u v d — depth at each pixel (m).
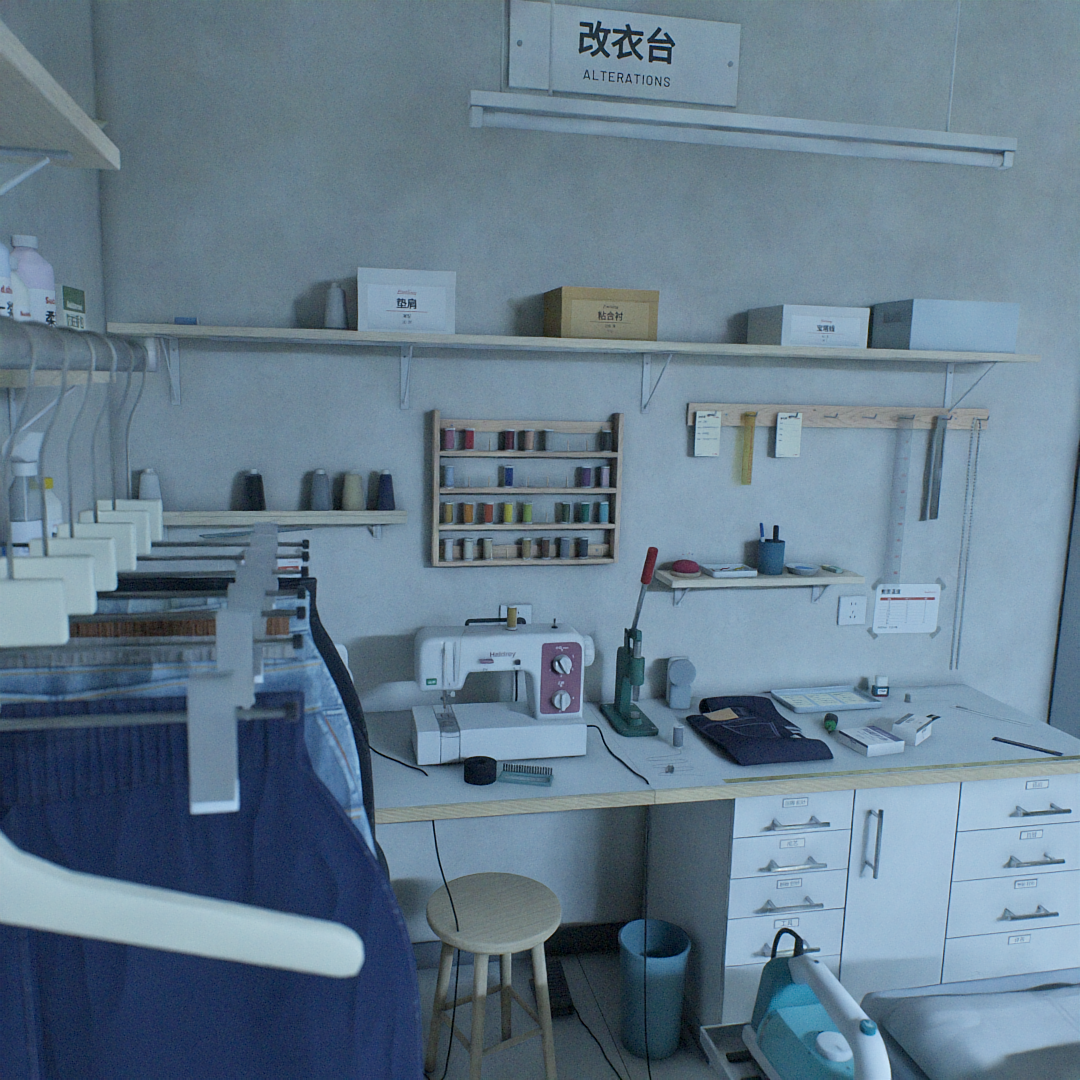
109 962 0.632
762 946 2.264
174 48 2.216
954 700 2.783
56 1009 0.637
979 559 2.887
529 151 2.420
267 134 2.287
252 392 2.374
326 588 2.491
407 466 2.484
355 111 2.319
